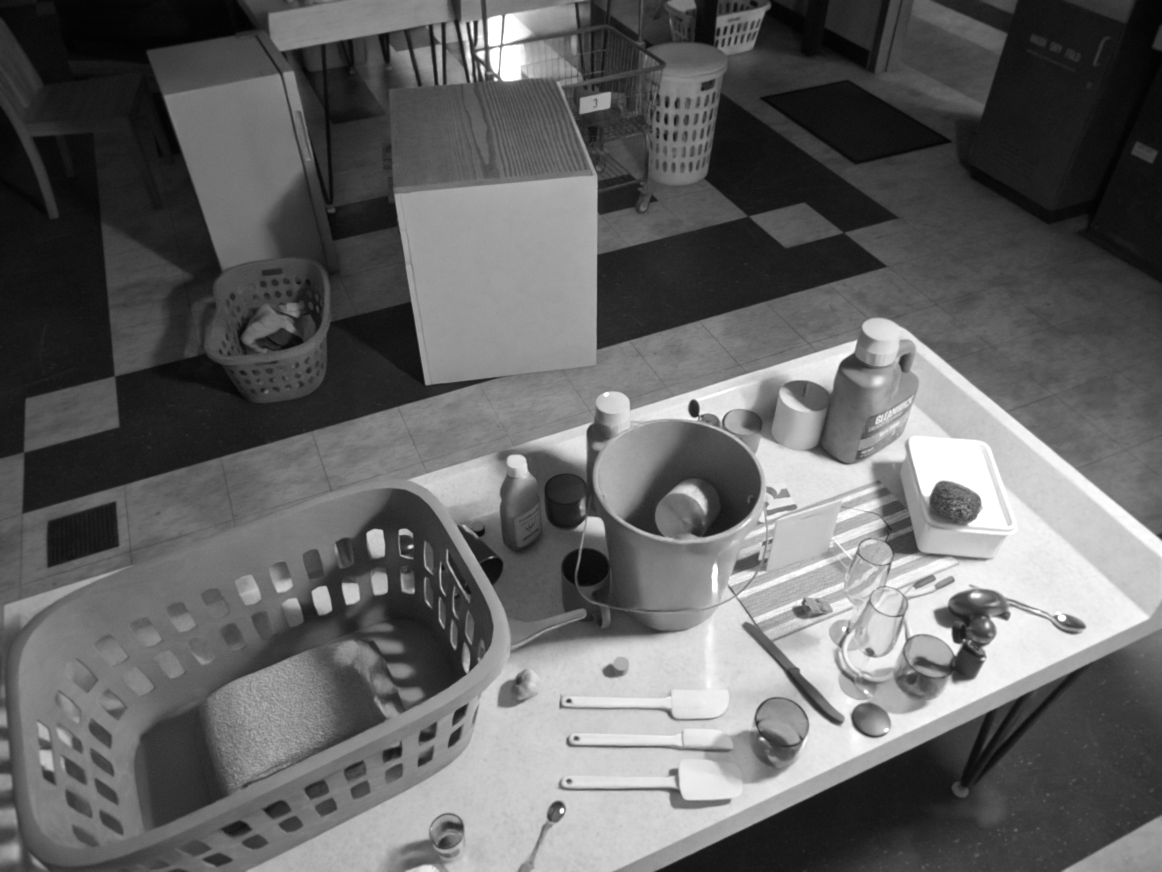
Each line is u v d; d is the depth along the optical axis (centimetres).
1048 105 372.5
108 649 144.7
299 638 141.4
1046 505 161.0
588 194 278.7
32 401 317.5
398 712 131.3
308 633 141.8
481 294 297.3
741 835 201.5
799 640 143.8
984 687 137.0
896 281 363.9
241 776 119.1
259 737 122.5
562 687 138.2
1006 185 409.3
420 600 144.0
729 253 381.8
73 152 464.9
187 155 318.1
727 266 374.3
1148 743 215.9
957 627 134.3
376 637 145.1
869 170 435.1
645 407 174.1
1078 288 358.0
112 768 123.2
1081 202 392.2
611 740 130.8
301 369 306.8
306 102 507.2
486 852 120.1
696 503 138.2
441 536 129.5
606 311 352.0
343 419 307.6
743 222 400.7
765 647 142.9
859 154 446.2
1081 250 378.7
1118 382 314.9
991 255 377.1
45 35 596.2
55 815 102.2
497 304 301.1
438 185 268.2
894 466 172.2
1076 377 317.3
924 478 158.6
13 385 324.3
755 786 126.2
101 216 414.7
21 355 337.5
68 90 411.0
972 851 198.0
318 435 301.8
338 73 538.3
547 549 158.5
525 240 286.1
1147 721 220.1
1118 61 344.8
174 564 124.6
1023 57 376.9
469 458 292.4
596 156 433.2
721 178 431.7
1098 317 343.4
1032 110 380.4
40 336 346.2
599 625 144.3
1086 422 300.0
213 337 306.1
